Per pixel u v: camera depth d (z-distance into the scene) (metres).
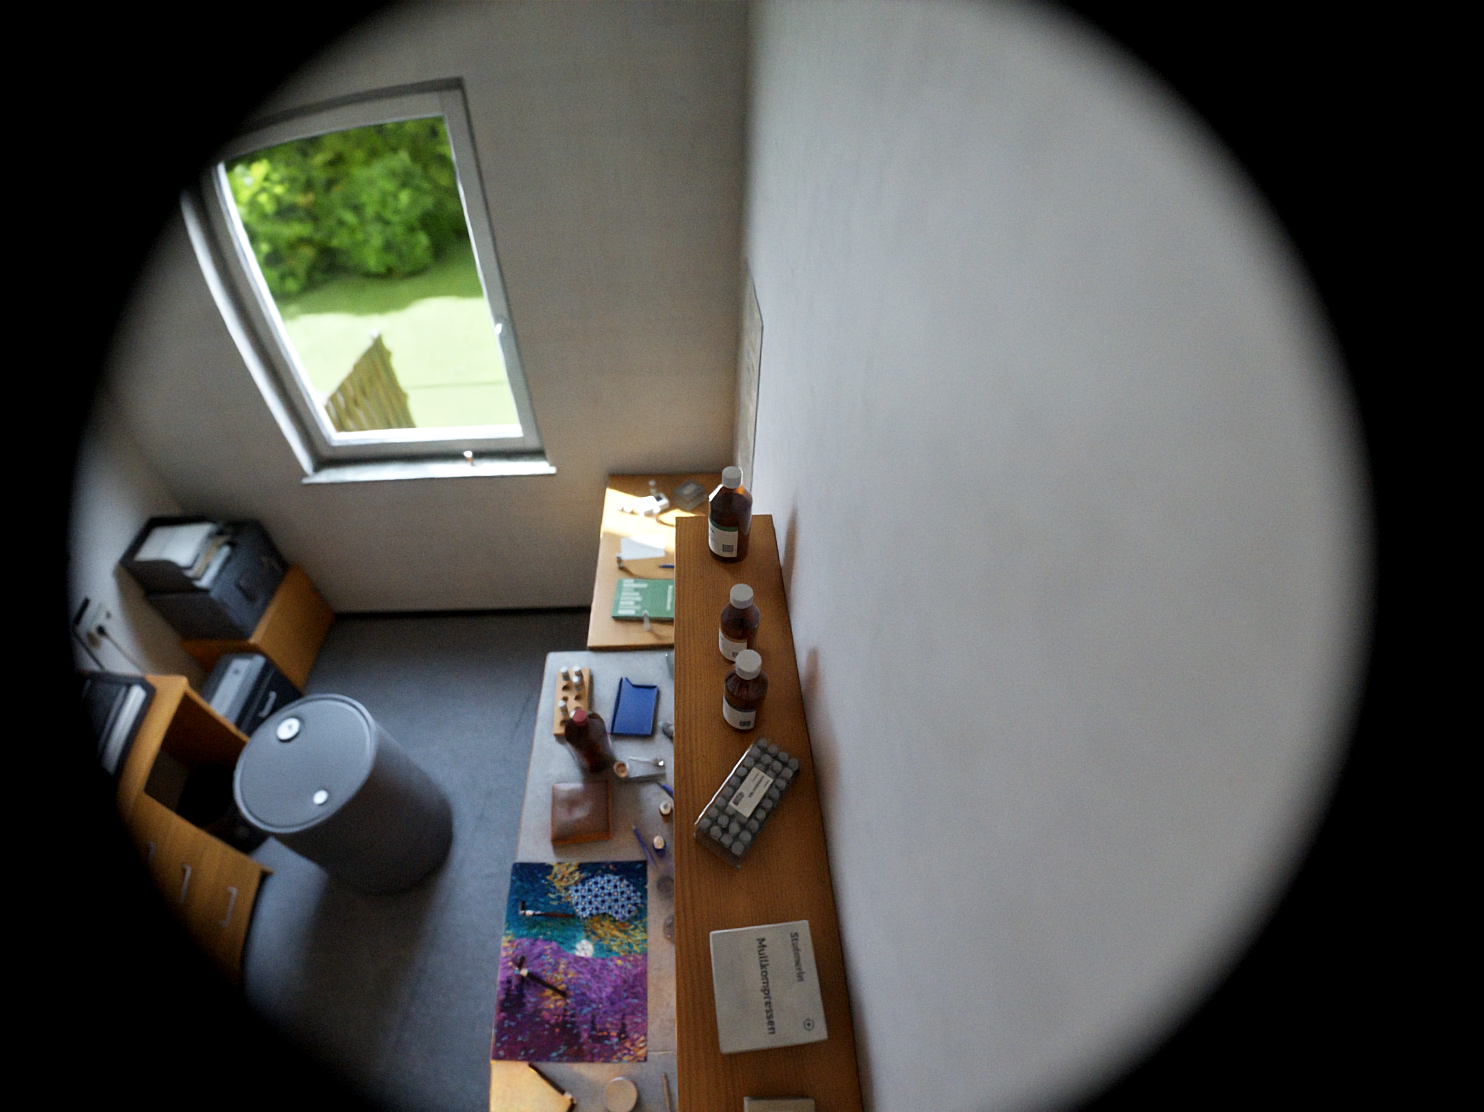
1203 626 0.168
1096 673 0.222
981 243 0.297
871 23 0.428
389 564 2.604
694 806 0.762
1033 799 0.267
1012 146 0.256
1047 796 0.255
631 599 1.819
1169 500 0.181
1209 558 0.165
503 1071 1.021
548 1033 1.076
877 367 0.486
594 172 1.496
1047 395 0.250
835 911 0.676
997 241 0.281
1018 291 0.266
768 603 1.001
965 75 0.290
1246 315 0.143
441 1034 1.706
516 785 2.328
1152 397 0.186
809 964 0.579
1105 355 0.209
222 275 1.638
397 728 2.477
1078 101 0.201
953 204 0.325
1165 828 0.181
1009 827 0.288
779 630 0.962
